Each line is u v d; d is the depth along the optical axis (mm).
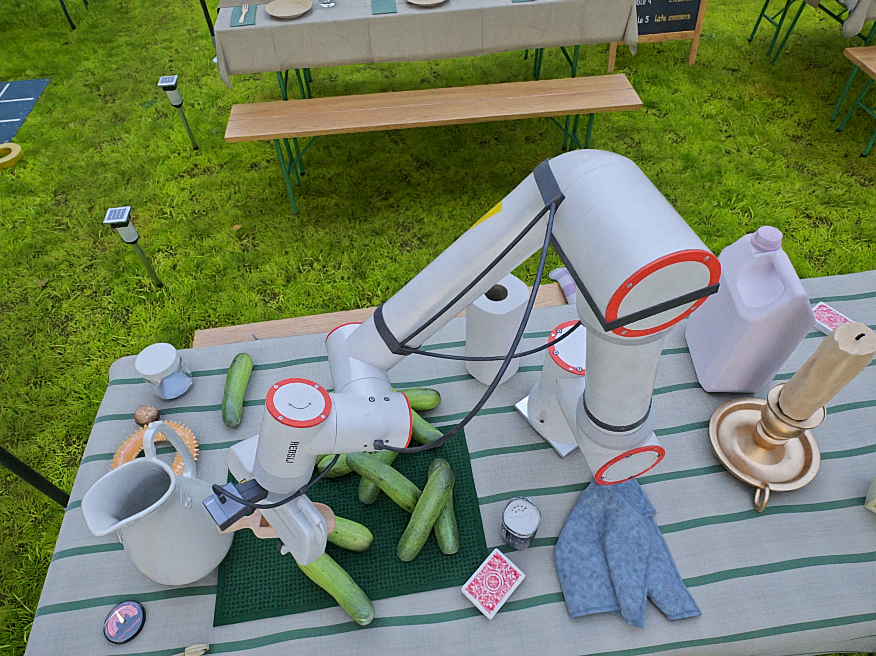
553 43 2511
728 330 1016
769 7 4011
